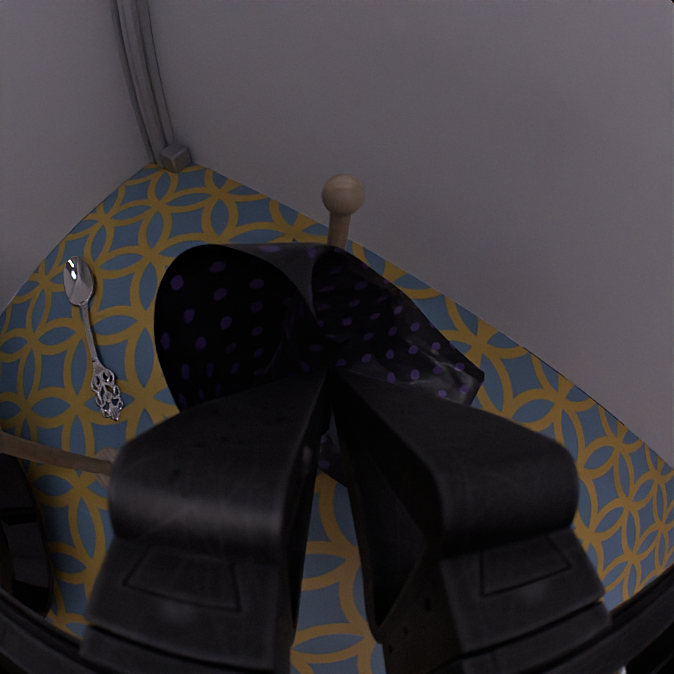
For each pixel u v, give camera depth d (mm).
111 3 103
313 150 175
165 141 230
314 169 187
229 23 121
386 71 114
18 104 103
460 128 118
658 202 79
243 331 134
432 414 53
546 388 186
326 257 103
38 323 176
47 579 92
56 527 124
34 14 60
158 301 92
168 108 205
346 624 123
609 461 165
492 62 86
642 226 92
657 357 124
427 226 174
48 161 156
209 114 191
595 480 160
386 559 56
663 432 150
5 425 142
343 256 110
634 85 55
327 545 142
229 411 51
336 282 125
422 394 67
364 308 149
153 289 194
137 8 116
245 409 53
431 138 130
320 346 108
